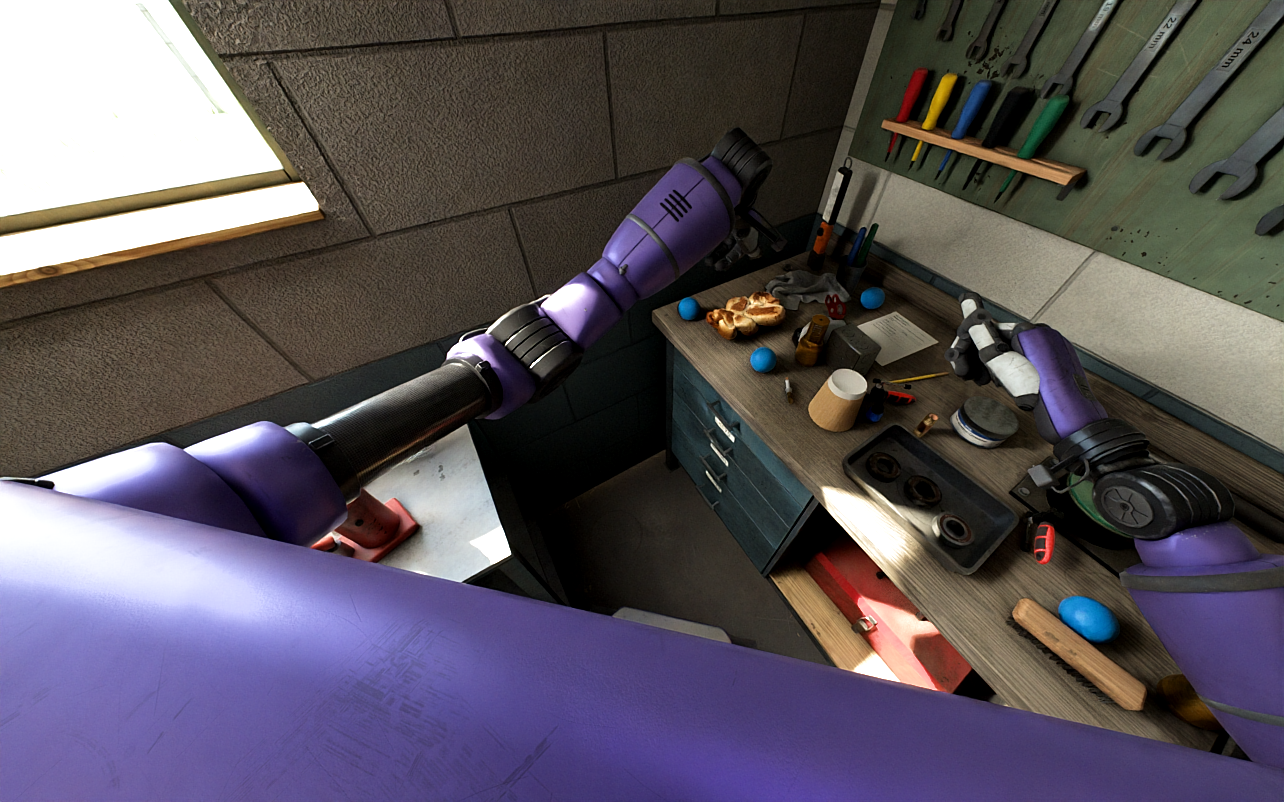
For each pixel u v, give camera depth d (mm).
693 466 1487
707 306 1133
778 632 1365
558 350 540
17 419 602
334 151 596
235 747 59
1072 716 529
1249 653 379
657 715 64
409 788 56
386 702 63
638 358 1310
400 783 57
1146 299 752
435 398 408
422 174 673
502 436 1205
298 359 758
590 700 65
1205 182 613
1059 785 59
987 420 792
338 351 788
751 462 1055
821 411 830
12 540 83
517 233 825
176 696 63
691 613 1404
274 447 287
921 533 654
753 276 1235
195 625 71
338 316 747
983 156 804
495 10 590
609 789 56
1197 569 416
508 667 68
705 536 1587
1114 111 660
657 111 815
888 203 1098
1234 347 686
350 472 328
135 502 221
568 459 1481
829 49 935
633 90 764
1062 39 690
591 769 58
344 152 603
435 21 564
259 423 306
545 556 1401
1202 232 645
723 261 928
